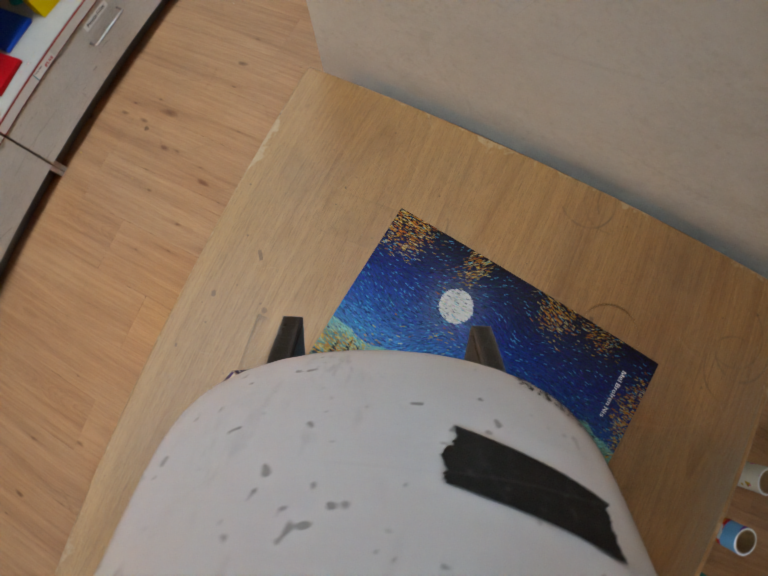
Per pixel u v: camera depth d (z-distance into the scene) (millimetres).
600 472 51
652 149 351
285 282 401
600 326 391
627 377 382
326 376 54
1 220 1201
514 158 417
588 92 328
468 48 345
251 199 414
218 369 389
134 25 1352
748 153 294
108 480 373
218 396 56
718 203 368
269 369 59
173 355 391
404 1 324
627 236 404
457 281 398
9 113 1071
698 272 397
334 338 391
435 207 410
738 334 387
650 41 254
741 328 388
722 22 214
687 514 361
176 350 392
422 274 400
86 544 363
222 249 406
